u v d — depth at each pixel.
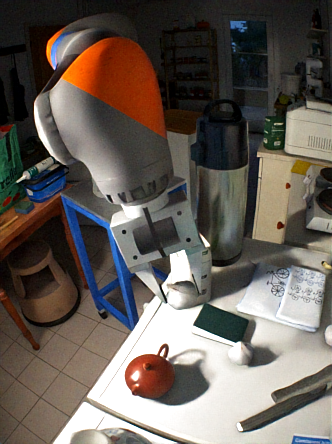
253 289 0.640
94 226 2.510
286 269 0.688
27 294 1.513
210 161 0.589
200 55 4.319
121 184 0.323
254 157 3.651
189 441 0.369
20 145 2.995
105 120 0.282
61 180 1.423
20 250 1.552
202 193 0.647
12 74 2.580
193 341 0.551
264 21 3.536
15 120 2.814
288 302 0.588
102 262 2.089
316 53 2.564
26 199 1.399
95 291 1.501
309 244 0.773
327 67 2.596
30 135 3.101
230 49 4.053
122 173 0.316
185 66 4.542
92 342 1.486
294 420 0.364
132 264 0.388
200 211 0.680
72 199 1.124
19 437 0.930
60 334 1.532
